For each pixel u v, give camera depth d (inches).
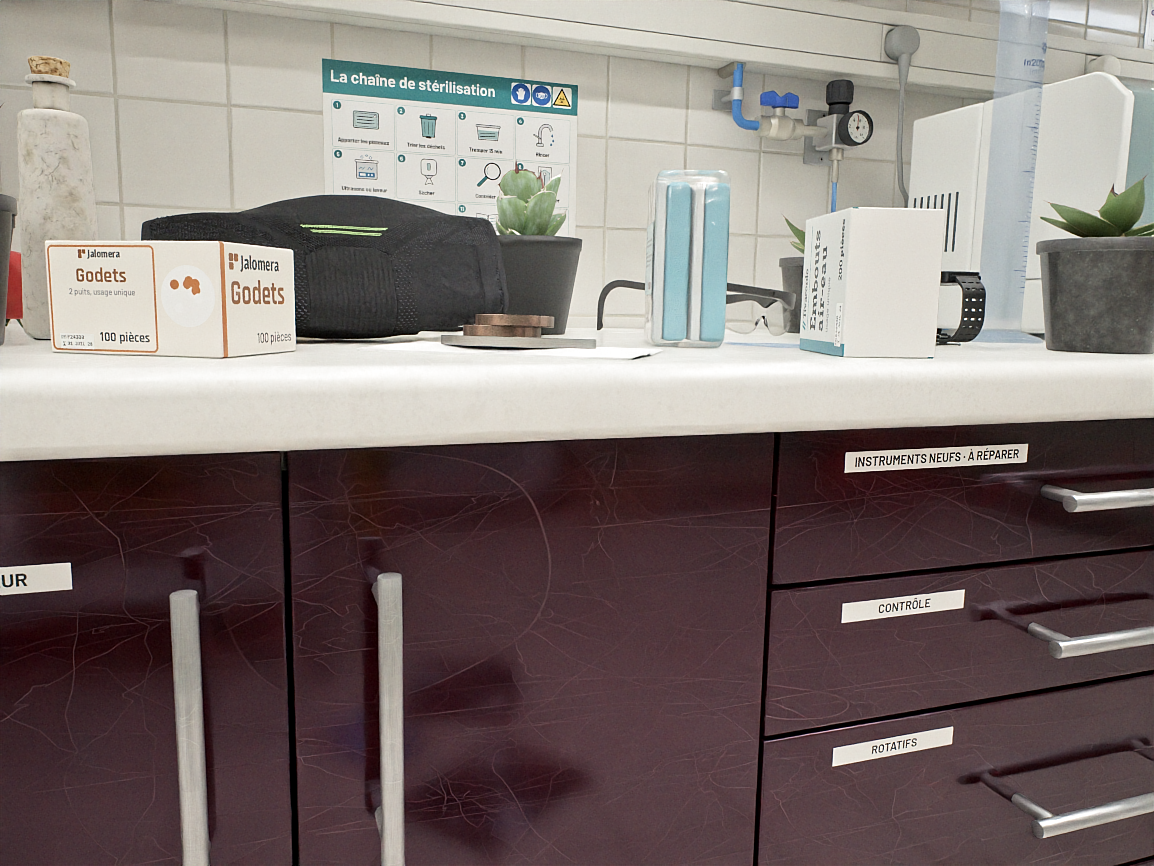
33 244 23.59
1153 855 28.71
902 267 22.46
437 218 27.17
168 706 17.57
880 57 45.45
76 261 18.69
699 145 44.84
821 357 22.61
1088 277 27.01
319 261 24.62
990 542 24.26
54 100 23.62
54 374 15.24
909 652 23.83
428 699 19.39
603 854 21.46
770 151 46.24
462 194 41.05
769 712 22.54
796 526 22.03
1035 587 25.06
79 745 17.11
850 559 22.73
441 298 25.98
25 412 14.98
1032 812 25.20
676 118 44.17
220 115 37.28
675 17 41.37
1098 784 27.11
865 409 20.80
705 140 44.85
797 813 23.31
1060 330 28.04
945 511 23.57
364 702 18.91
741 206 46.06
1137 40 53.51
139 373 15.68
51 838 17.18
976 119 40.54
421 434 17.33
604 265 44.02
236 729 18.08
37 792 16.98
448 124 40.40
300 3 35.91
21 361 16.68
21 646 16.53
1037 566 24.97
